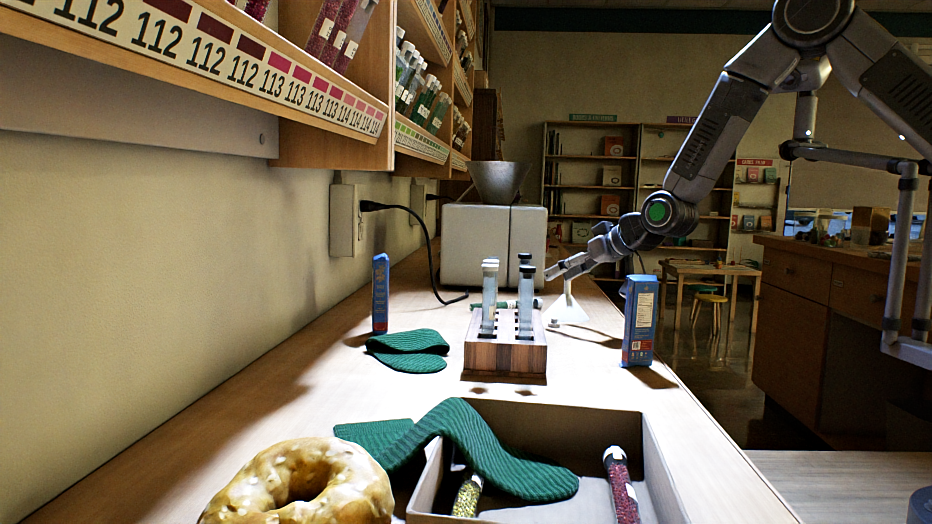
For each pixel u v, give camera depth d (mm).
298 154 722
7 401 360
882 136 6443
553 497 409
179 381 551
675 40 6430
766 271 3074
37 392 383
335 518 320
